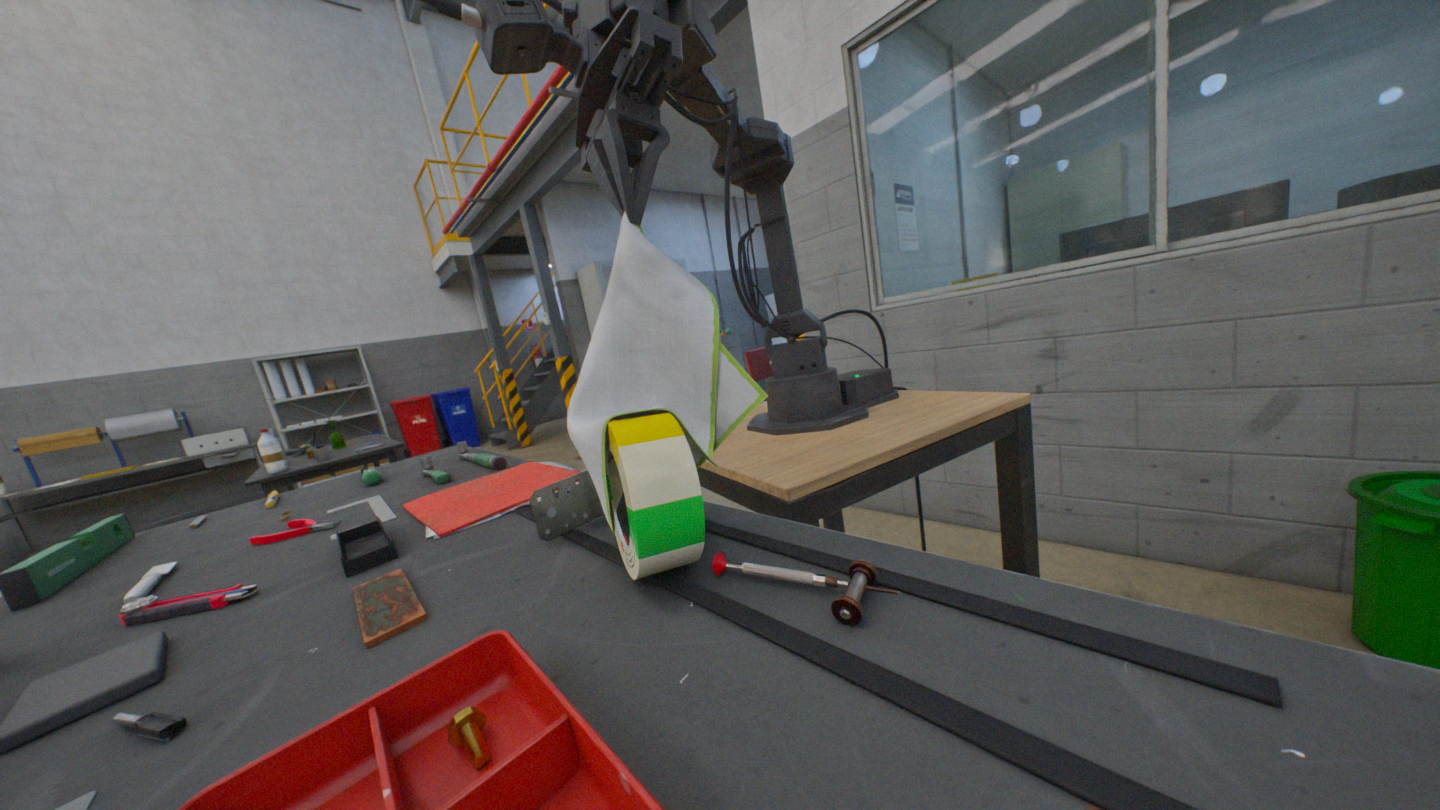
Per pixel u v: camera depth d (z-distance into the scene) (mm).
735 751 187
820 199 2042
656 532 287
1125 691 180
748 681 222
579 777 183
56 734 287
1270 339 1206
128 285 5034
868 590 275
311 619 378
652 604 304
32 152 4611
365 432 6488
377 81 6543
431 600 371
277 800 190
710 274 5861
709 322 361
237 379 5615
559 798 177
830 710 197
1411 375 1066
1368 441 1133
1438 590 919
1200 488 1376
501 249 5872
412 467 1045
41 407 4662
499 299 7719
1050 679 192
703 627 270
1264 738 154
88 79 4839
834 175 1966
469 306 7401
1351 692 164
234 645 359
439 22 7069
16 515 4258
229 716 272
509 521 532
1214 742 156
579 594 336
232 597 441
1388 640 1004
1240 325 1237
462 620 331
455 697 235
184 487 5329
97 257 4890
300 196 5993
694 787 175
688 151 4350
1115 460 1509
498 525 525
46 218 4671
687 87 479
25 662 402
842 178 1944
